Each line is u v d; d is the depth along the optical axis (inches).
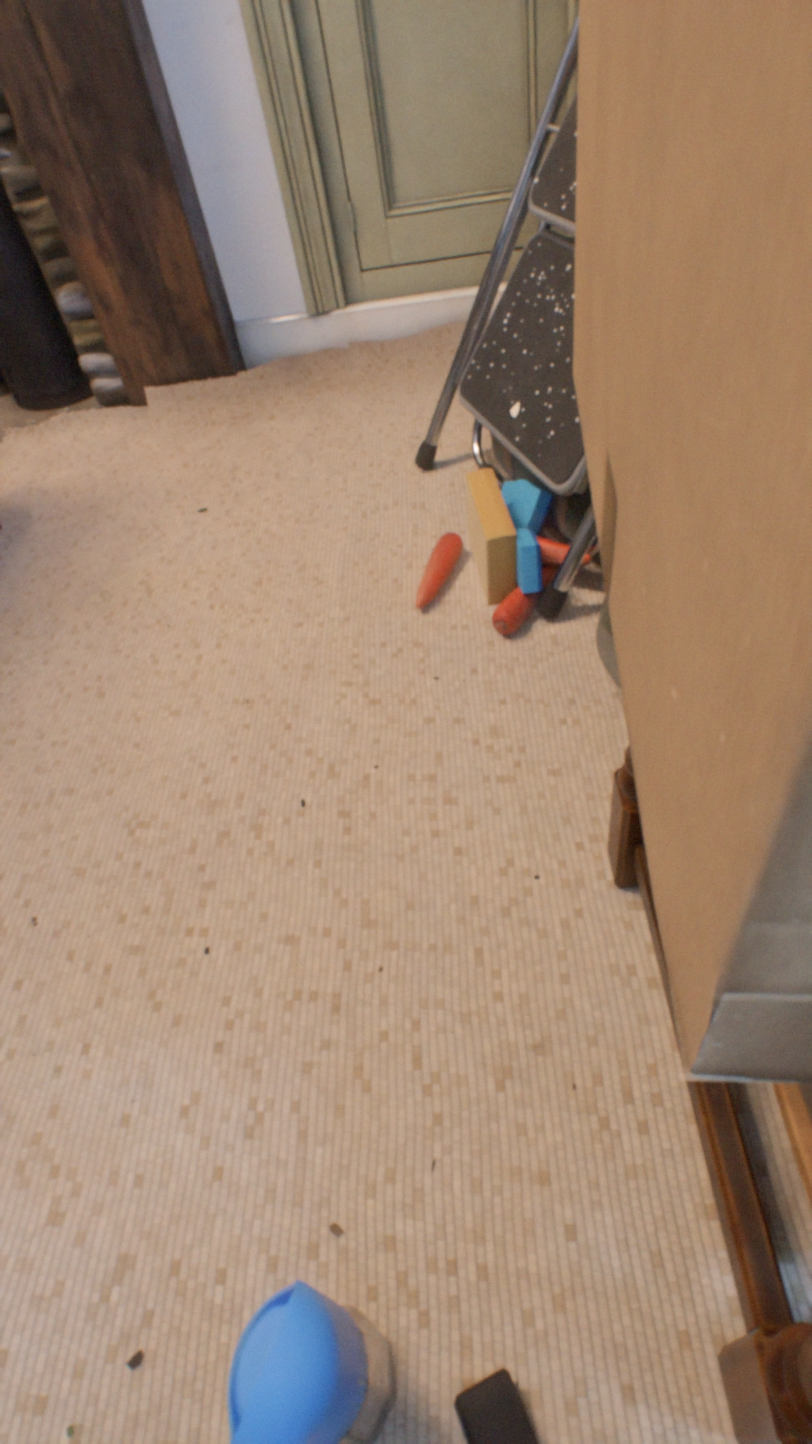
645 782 11.74
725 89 6.21
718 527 6.90
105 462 59.85
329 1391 14.83
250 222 59.05
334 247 60.05
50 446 62.59
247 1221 23.68
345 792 34.68
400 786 34.54
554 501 44.39
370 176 57.42
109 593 47.63
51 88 49.10
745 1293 18.69
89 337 62.52
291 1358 14.70
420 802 33.80
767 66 5.18
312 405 62.31
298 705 38.87
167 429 62.38
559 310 40.65
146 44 50.05
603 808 32.42
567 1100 24.92
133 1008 28.87
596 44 14.36
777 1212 22.23
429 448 51.86
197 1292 22.60
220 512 52.63
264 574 47.01
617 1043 25.93
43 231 56.91
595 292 16.14
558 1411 19.92
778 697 5.37
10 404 69.89
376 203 58.68
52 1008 29.27
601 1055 25.73
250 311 63.67
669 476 9.11
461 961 28.57
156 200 53.62
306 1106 25.76
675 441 8.69
